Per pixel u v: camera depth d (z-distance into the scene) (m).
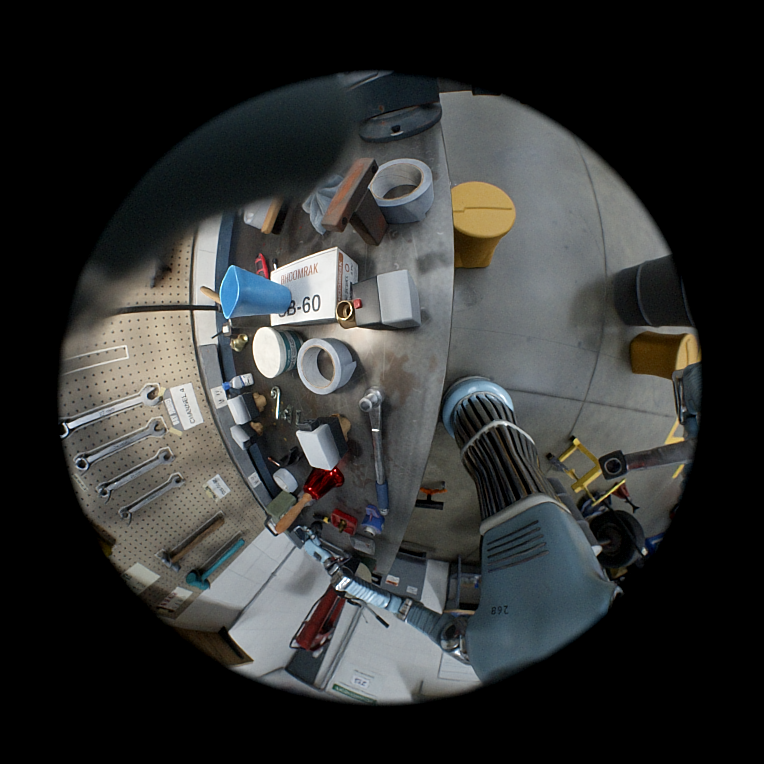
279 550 0.701
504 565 0.165
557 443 0.852
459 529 1.502
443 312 0.215
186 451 0.322
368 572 0.523
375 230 0.177
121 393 0.136
